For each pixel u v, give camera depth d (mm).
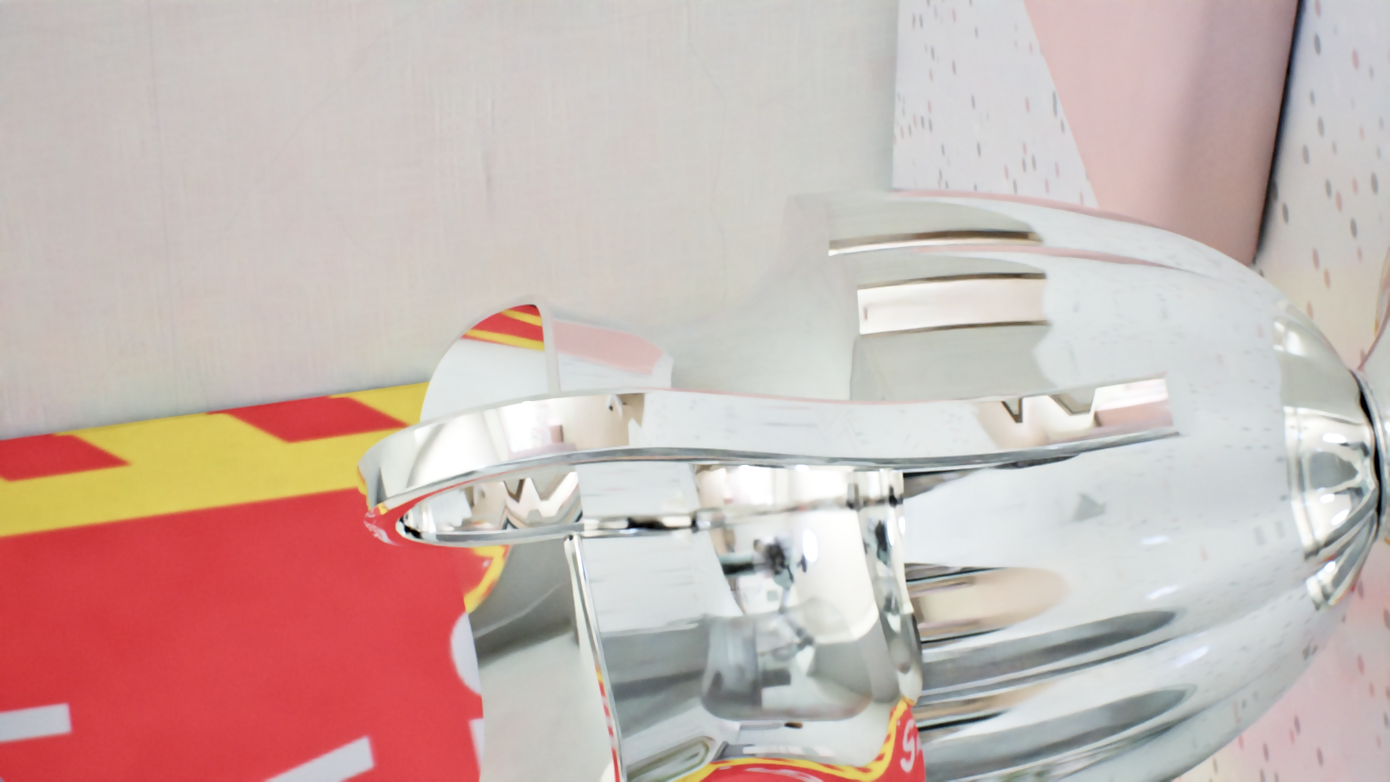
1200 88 422
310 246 639
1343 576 354
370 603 622
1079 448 331
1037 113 543
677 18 624
